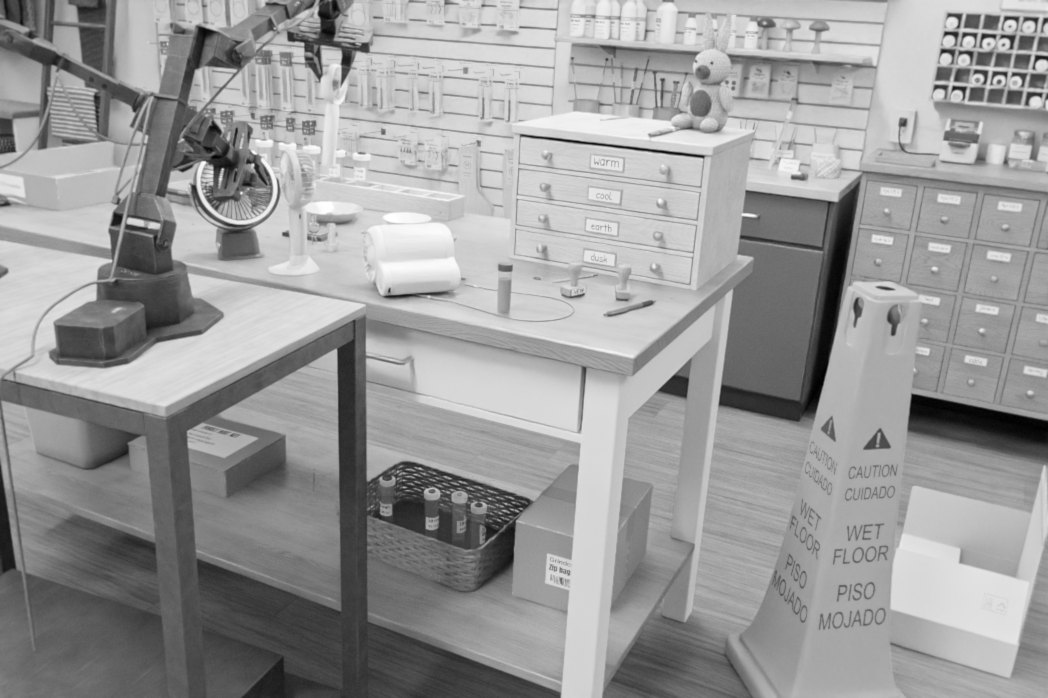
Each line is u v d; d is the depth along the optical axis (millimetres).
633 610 2025
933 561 2302
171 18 4801
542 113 4122
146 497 2365
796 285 3367
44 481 2414
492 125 4242
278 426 2782
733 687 2151
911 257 3272
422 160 4465
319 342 1483
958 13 3342
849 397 1878
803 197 3259
